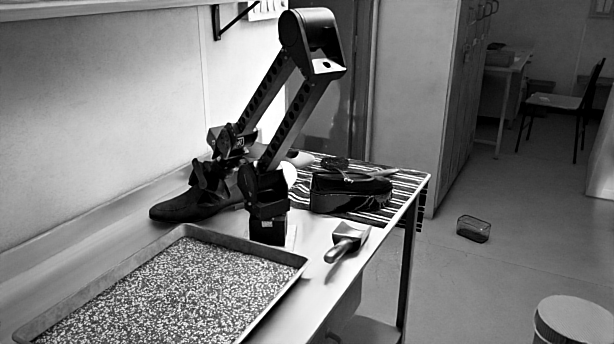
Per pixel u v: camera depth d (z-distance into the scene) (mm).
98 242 1192
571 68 5186
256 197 1125
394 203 1401
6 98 989
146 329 885
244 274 1046
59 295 998
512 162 3986
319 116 3042
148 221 1293
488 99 4817
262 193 1187
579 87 5209
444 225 2990
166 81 1384
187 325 895
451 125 2970
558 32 5133
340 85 2891
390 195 1380
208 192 1245
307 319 934
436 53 2710
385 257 2652
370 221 1299
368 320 1871
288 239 1184
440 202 3274
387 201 1376
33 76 1031
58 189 1134
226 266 1075
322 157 1740
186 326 893
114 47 1203
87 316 915
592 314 1798
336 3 2742
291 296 999
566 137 4599
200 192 1298
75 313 921
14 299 985
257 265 1079
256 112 1092
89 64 1148
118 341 856
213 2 1159
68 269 1084
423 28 2698
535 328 1816
